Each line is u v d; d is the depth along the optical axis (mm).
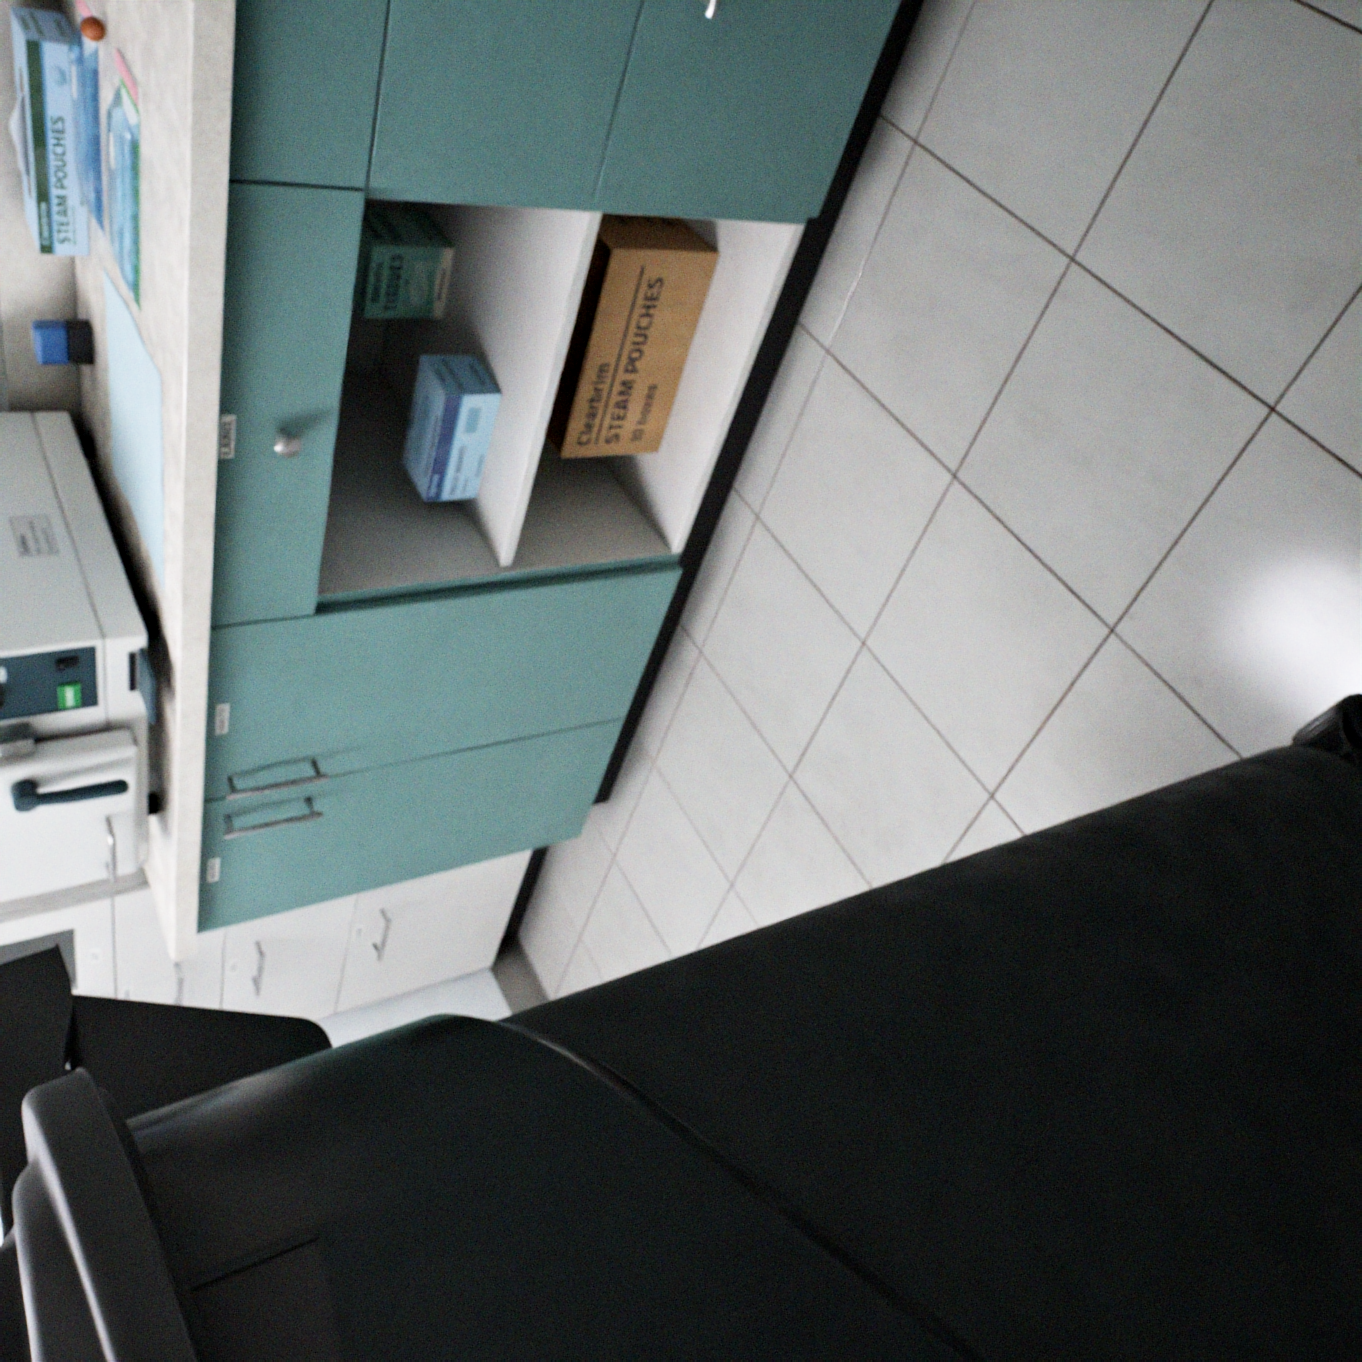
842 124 1461
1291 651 1209
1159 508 1310
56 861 1698
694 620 2122
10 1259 526
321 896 2121
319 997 2637
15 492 1671
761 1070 600
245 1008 2522
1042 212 1378
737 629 2016
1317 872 896
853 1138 598
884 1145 603
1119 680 1388
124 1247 417
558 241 1488
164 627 1566
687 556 2040
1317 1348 636
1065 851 812
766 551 1915
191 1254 442
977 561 1543
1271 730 1240
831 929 695
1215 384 1233
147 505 1527
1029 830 1540
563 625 1899
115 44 1269
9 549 1590
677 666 2193
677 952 2357
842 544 1759
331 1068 531
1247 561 1234
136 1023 653
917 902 731
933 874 777
